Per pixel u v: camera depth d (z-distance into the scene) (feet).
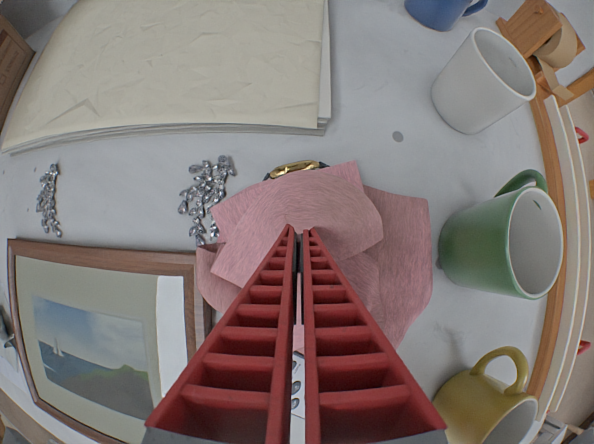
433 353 0.709
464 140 0.790
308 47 0.703
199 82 0.679
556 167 0.740
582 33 0.560
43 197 0.700
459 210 0.717
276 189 0.479
